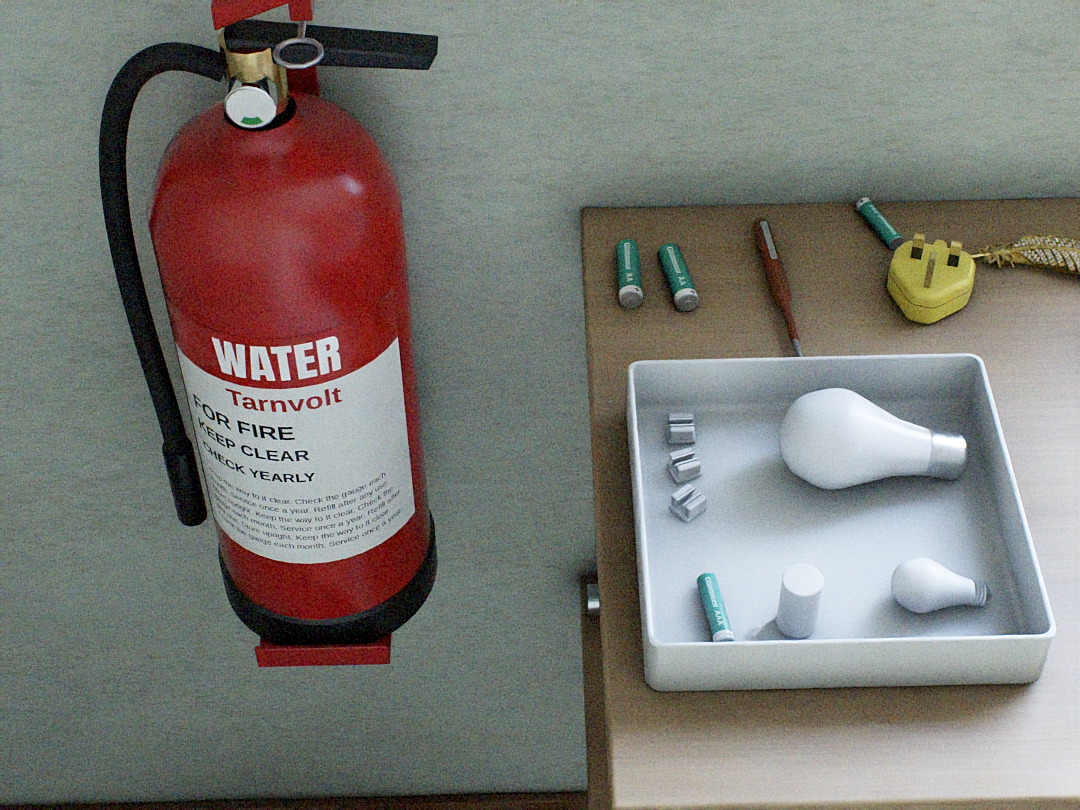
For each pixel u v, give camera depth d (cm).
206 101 109.5
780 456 100.0
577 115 110.9
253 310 99.1
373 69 108.1
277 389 103.5
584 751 161.6
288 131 97.7
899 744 87.0
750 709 88.6
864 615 92.2
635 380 100.9
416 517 118.7
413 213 116.2
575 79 108.9
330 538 113.4
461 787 165.5
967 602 91.5
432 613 146.6
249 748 160.1
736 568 94.5
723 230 114.2
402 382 109.5
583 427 131.0
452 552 141.0
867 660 87.5
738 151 113.1
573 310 122.7
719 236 113.8
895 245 112.4
